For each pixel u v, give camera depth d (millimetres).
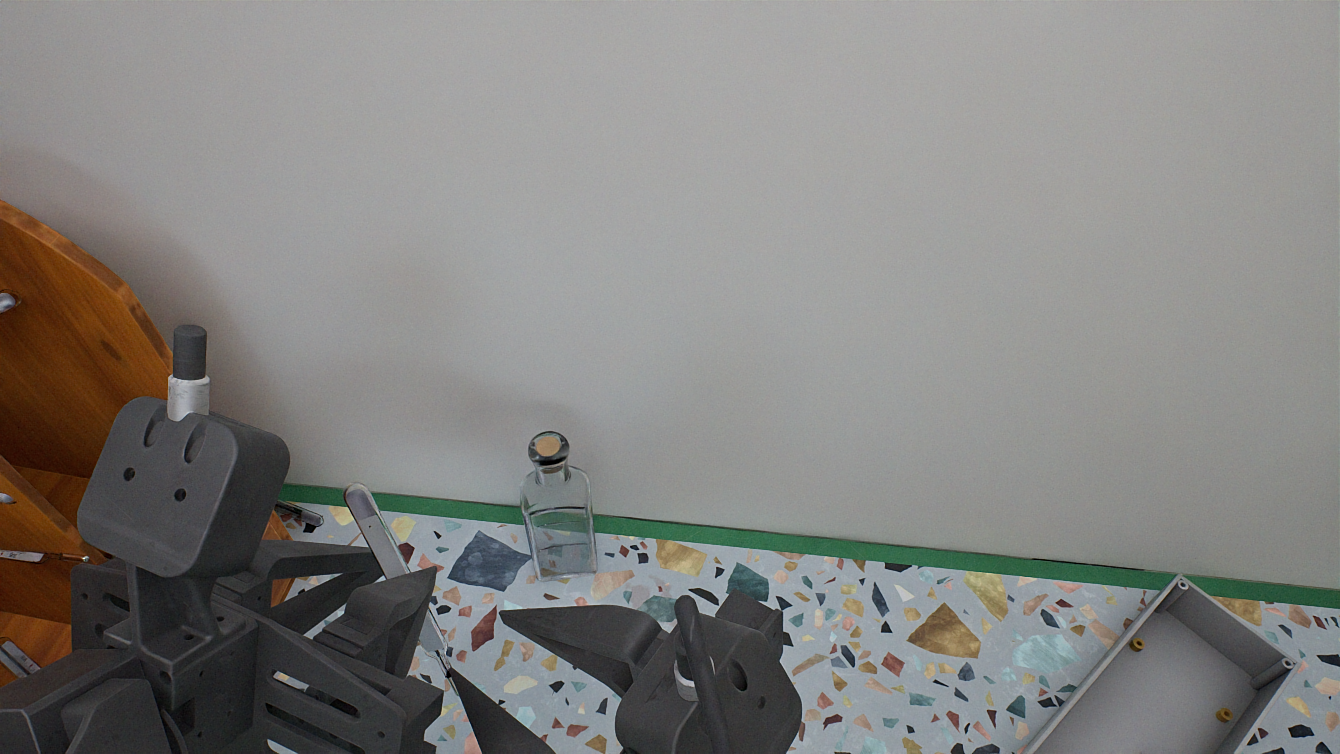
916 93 369
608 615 361
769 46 360
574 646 382
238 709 297
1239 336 457
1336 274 419
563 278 478
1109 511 595
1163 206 400
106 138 436
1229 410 503
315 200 453
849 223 427
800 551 655
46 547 425
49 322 447
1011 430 539
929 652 605
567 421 582
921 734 569
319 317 526
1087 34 342
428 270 484
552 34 366
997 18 341
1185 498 574
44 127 435
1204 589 640
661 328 501
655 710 240
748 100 381
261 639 296
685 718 233
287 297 515
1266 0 325
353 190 445
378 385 573
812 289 464
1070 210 407
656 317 494
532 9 359
